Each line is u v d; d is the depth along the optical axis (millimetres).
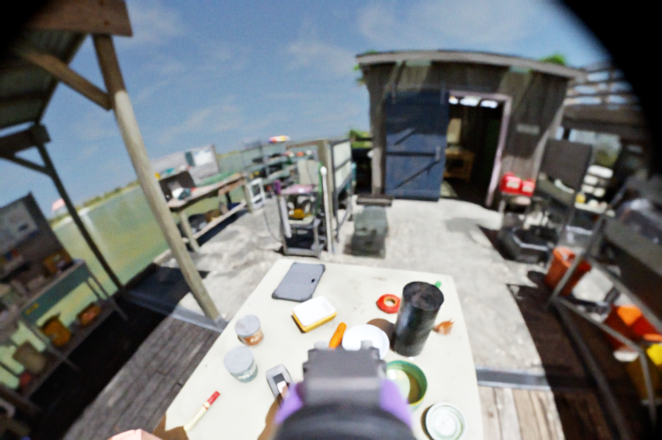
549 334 1217
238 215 4552
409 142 3265
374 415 65
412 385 456
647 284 550
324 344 199
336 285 824
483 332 1415
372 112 3194
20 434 903
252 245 3183
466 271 2029
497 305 1588
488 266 2035
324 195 2217
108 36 550
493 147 3661
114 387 1433
